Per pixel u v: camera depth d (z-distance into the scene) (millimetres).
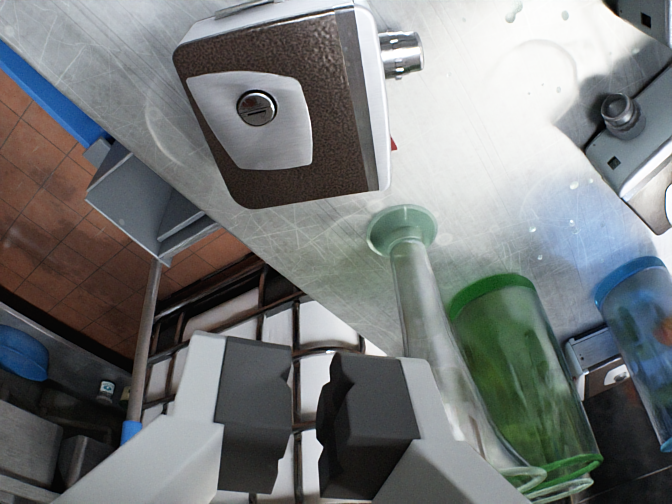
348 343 1213
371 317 453
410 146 303
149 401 1433
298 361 1145
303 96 212
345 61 200
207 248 1584
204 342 56
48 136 1190
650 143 248
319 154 240
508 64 257
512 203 346
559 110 282
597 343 494
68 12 216
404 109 281
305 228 356
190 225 771
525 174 324
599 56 250
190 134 287
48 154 1237
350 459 51
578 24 234
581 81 264
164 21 229
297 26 187
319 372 1118
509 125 291
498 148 306
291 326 1266
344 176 251
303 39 191
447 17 235
